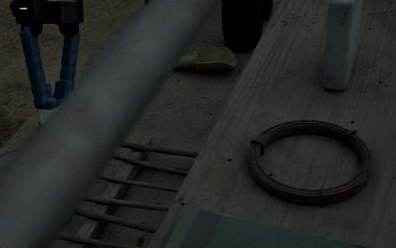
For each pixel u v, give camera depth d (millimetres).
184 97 1383
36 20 1004
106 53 182
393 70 679
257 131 611
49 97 1048
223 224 499
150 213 1115
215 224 500
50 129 153
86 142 152
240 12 1450
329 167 565
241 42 1489
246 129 614
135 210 1123
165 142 1266
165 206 1061
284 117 626
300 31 753
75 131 153
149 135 1287
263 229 493
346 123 613
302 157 578
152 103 1372
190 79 1436
